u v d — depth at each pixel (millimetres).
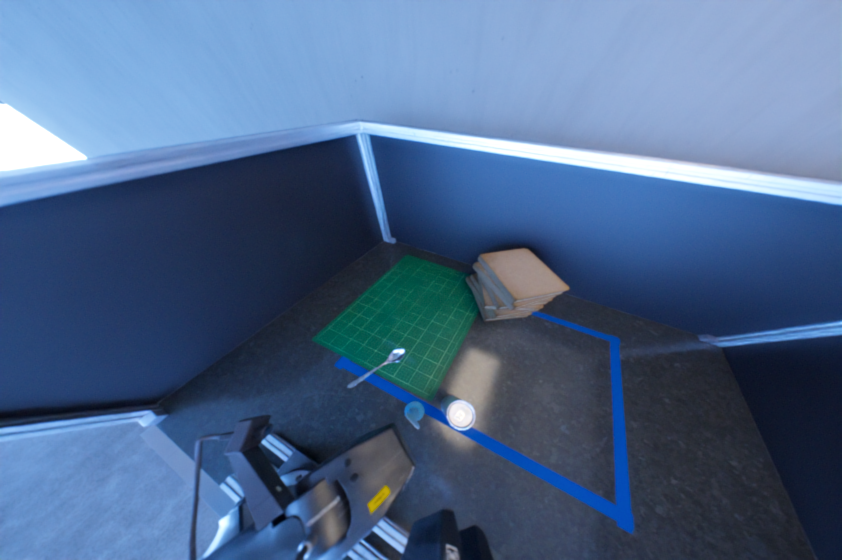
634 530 380
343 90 563
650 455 458
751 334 586
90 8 662
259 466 208
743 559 361
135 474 845
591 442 471
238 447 208
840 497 374
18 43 979
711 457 459
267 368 560
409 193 700
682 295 584
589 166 402
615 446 467
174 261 384
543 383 559
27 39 926
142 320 389
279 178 462
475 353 612
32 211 249
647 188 412
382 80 506
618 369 593
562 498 405
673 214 430
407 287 788
